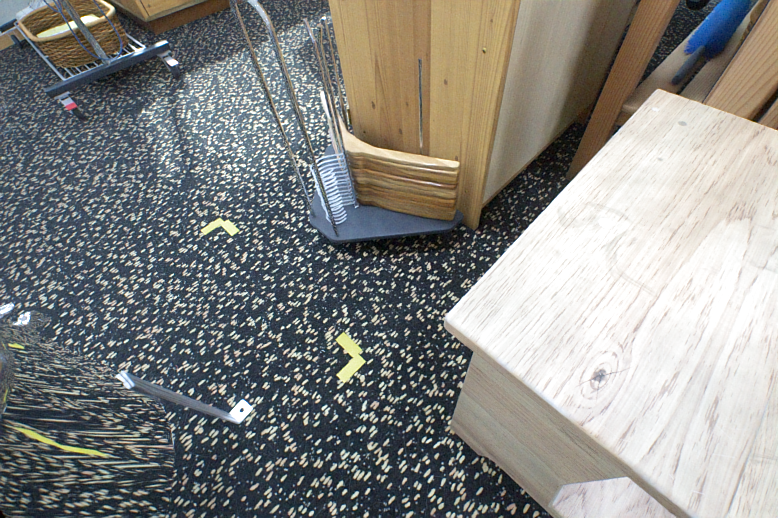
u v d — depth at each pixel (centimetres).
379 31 72.7
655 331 24.9
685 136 36.8
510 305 26.5
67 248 96.1
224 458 65.5
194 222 99.7
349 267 88.9
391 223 86.8
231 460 65.3
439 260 89.0
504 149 78.6
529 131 84.0
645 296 26.4
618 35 93.9
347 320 80.6
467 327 25.6
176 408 70.9
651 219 30.6
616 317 25.6
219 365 75.7
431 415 68.4
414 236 93.7
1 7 163.1
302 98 133.9
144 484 38.0
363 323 80.0
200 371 75.1
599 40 85.3
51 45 123.0
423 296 83.4
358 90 90.5
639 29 69.5
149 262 92.2
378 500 60.9
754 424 21.3
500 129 71.2
